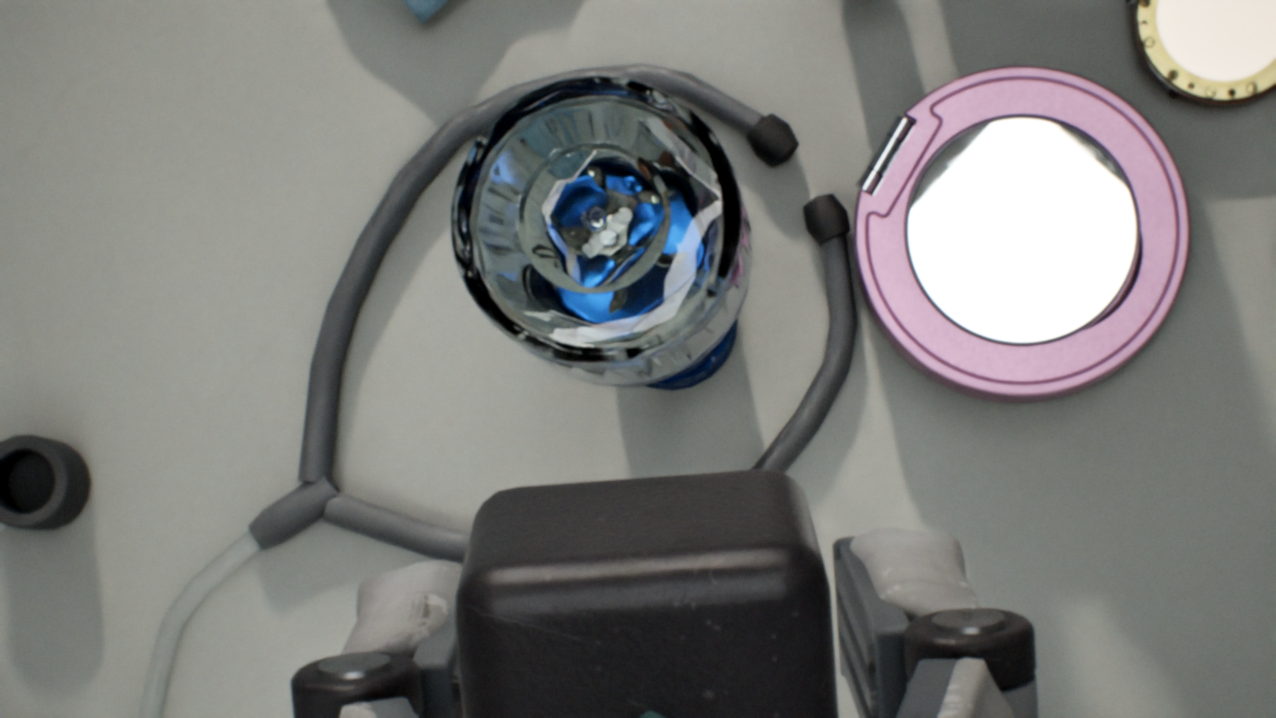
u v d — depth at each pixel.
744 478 0.184
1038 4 0.558
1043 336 0.534
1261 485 0.546
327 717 0.246
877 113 0.559
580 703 0.165
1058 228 0.536
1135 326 0.532
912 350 0.536
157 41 0.573
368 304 0.564
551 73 0.565
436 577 0.280
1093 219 0.535
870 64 0.560
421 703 0.251
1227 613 0.544
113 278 0.569
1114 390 0.550
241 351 0.565
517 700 0.165
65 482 0.550
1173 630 0.544
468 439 0.560
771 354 0.556
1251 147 0.552
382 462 0.561
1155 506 0.547
